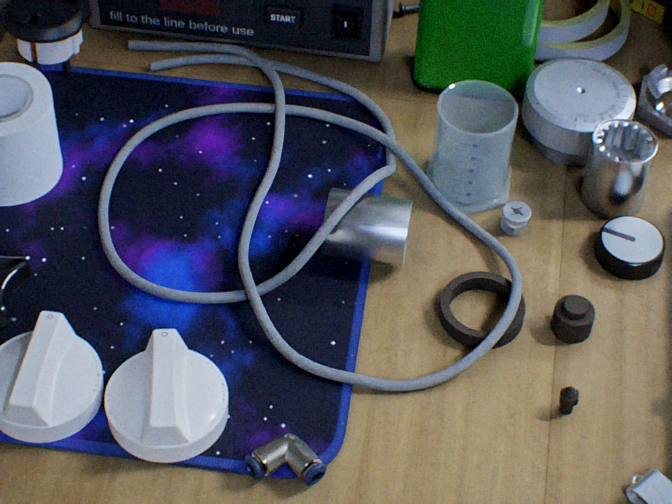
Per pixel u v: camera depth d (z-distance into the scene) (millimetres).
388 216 709
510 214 745
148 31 837
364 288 721
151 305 711
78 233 741
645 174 740
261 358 691
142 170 772
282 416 669
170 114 801
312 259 733
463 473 654
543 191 773
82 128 792
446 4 774
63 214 750
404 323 711
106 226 738
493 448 663
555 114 763
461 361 685
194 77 826
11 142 721
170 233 743
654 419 676
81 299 712
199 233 743
